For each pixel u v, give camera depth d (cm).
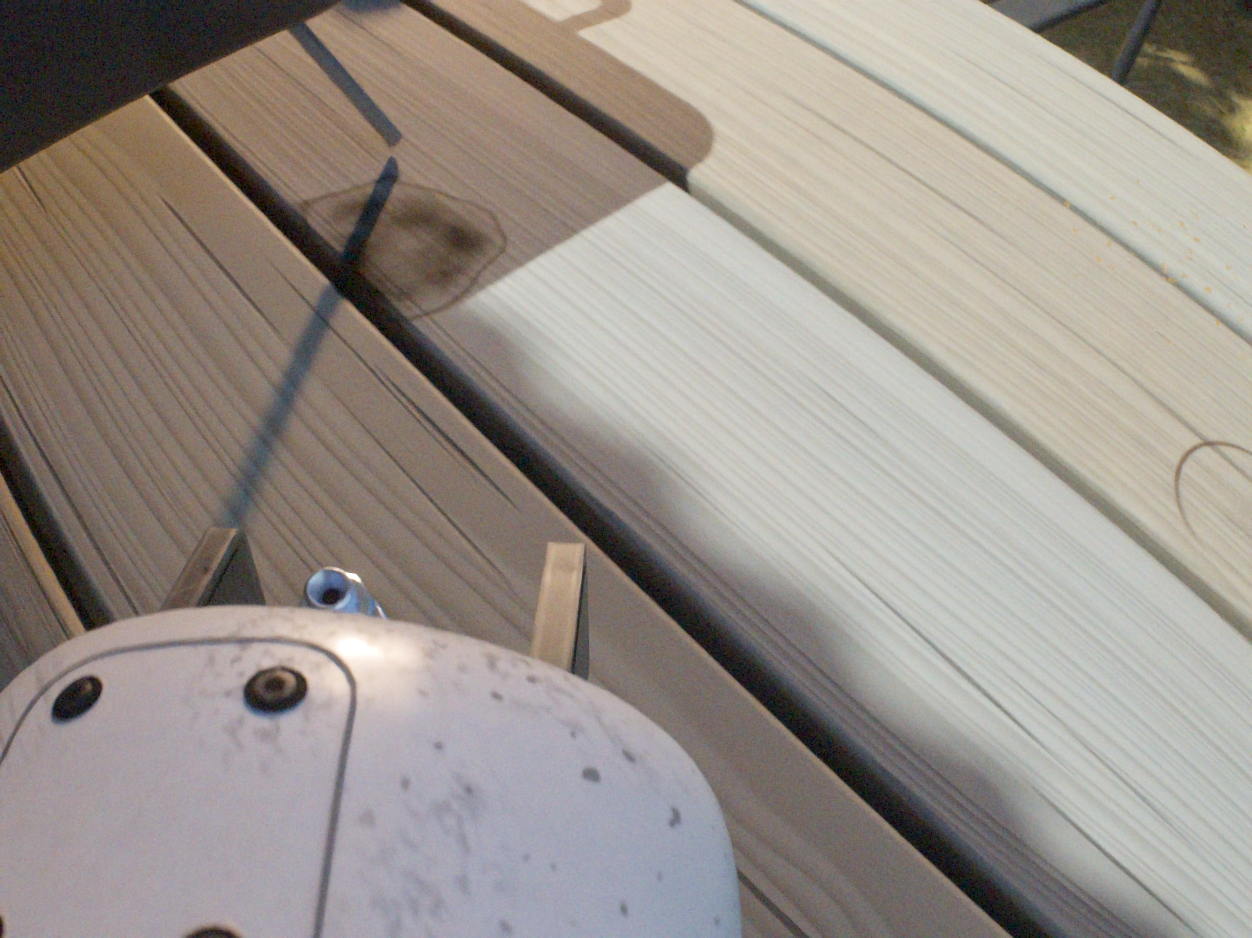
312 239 37.9
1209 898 24.7
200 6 29.1
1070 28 201.5
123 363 33.2
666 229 39.0
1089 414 35.2
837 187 41.6
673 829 6.7
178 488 30.4
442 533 30.3
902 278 38.6
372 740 6.1
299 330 34.6
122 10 26.7
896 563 30.9
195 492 30.4
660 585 30.8
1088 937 24.1
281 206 38.8
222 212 38.1
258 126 41.5
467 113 42.7
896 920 24.4
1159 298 39.6
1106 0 74.4
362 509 30.6
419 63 45.0
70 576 73.3
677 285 37.2
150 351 33.6
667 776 7.1
